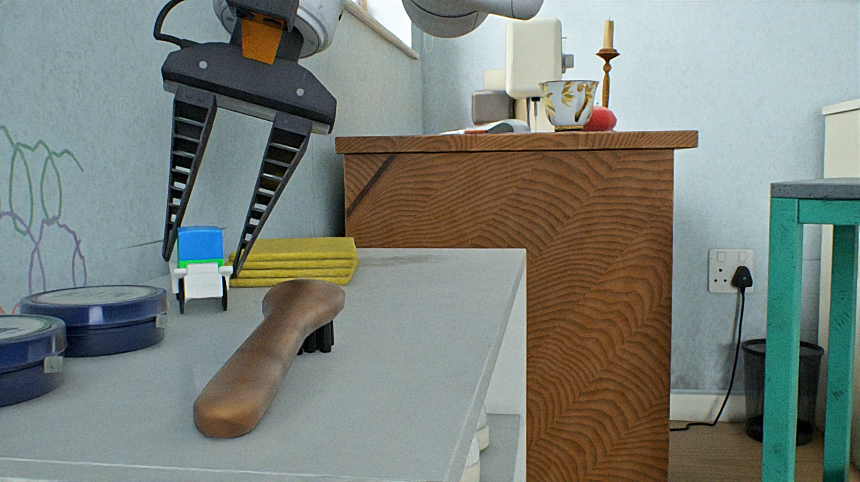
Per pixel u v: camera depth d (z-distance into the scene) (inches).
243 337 18.38
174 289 21.91
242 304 22.86
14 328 14.06
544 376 45.44
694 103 86.35
